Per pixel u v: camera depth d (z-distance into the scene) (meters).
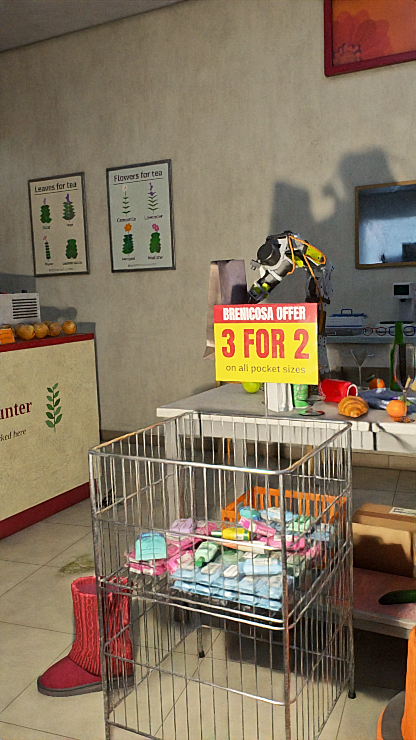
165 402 4.709
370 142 3.796
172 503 2.201
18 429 3.129
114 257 4.739
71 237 4.899
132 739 1.678
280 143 4.051
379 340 3.372
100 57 4.584
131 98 4.510
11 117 5.033
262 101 4.070
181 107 4.339
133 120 4.525
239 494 2.671
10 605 2.424
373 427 1.820
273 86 4.024
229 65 4.141
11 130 5.050
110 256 4.768
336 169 3.909
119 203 4.657
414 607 1.956
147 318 4.687
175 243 4.497
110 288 4.805
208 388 4.525
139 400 4.815
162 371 4.686
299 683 1.885
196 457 4.424
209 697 1.837
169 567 1.554
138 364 4.777
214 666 1.986
